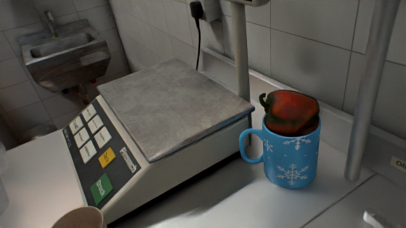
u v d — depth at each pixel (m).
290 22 0.604
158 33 1.296
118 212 0.511
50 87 1.618
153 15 1.259
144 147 0.515
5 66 1.702
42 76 1.490
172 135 0.532
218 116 0.560
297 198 0.516
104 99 0.694
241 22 0.522
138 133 0.553
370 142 0.521
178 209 0.533
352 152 0.496
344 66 0.535
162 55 1.370
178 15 1.046
